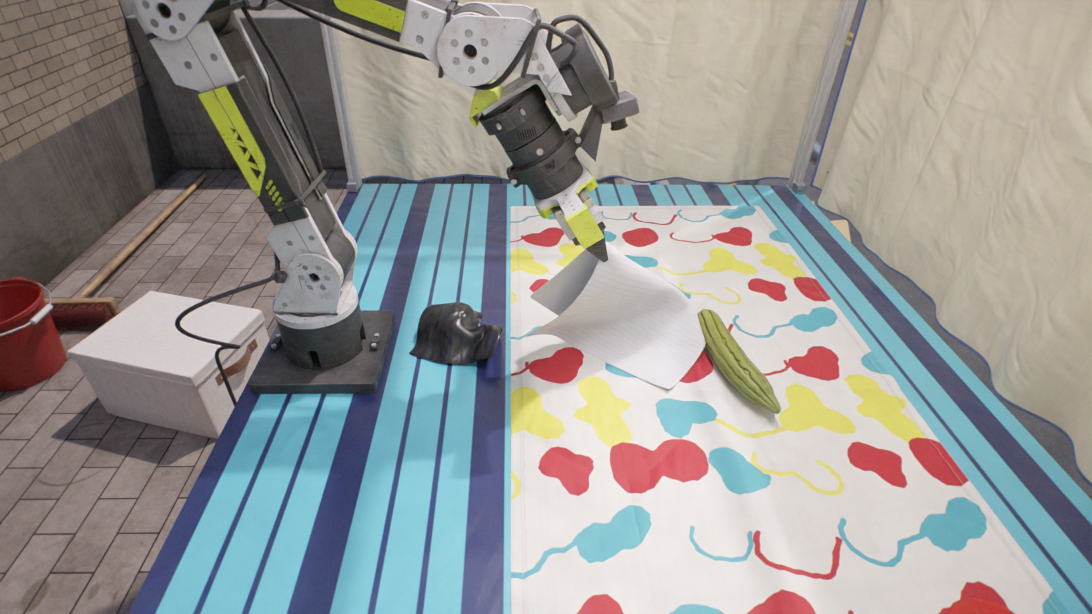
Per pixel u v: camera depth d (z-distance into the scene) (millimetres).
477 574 491
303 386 653
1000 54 697
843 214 1041
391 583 483
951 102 769
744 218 1035
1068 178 610
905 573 496
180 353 1528
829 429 631
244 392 660
